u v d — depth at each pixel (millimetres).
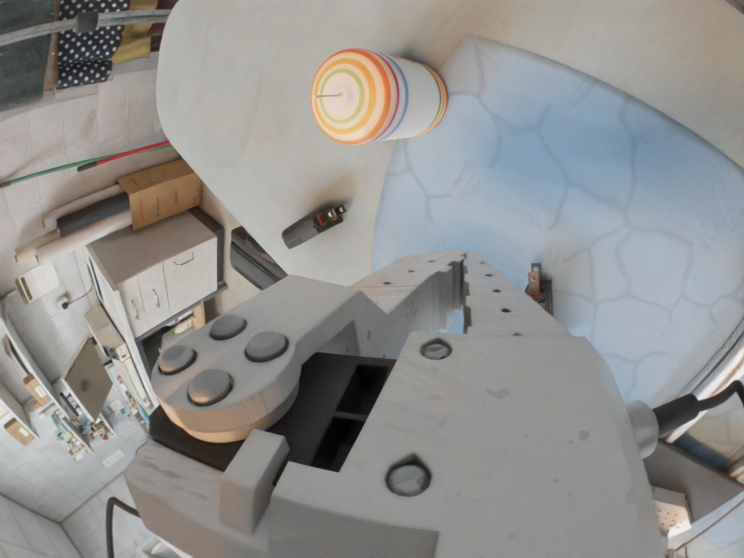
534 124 172
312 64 226
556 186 181
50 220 1186
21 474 1411
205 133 324
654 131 135
